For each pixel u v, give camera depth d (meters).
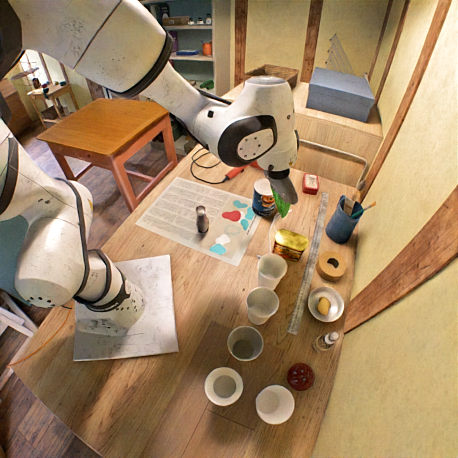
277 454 0.389
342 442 0.317
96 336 0.547
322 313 0.597
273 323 0.605
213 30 1.456
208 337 0.578
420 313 0.294
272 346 0.563
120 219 1.965
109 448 0.378
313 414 0.446
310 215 0.865
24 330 1.113
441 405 0.172
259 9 1.441
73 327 0.568
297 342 0.568
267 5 1.398
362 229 0.784
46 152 2.785
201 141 0.410
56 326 0.564
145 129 1.650
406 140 0.556
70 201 0.350
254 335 0.516
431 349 0.235
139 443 0.395
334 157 0.957
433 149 0.391
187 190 0.947
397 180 0.567
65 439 0.871
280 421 0.369
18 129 3.132
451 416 0.152
